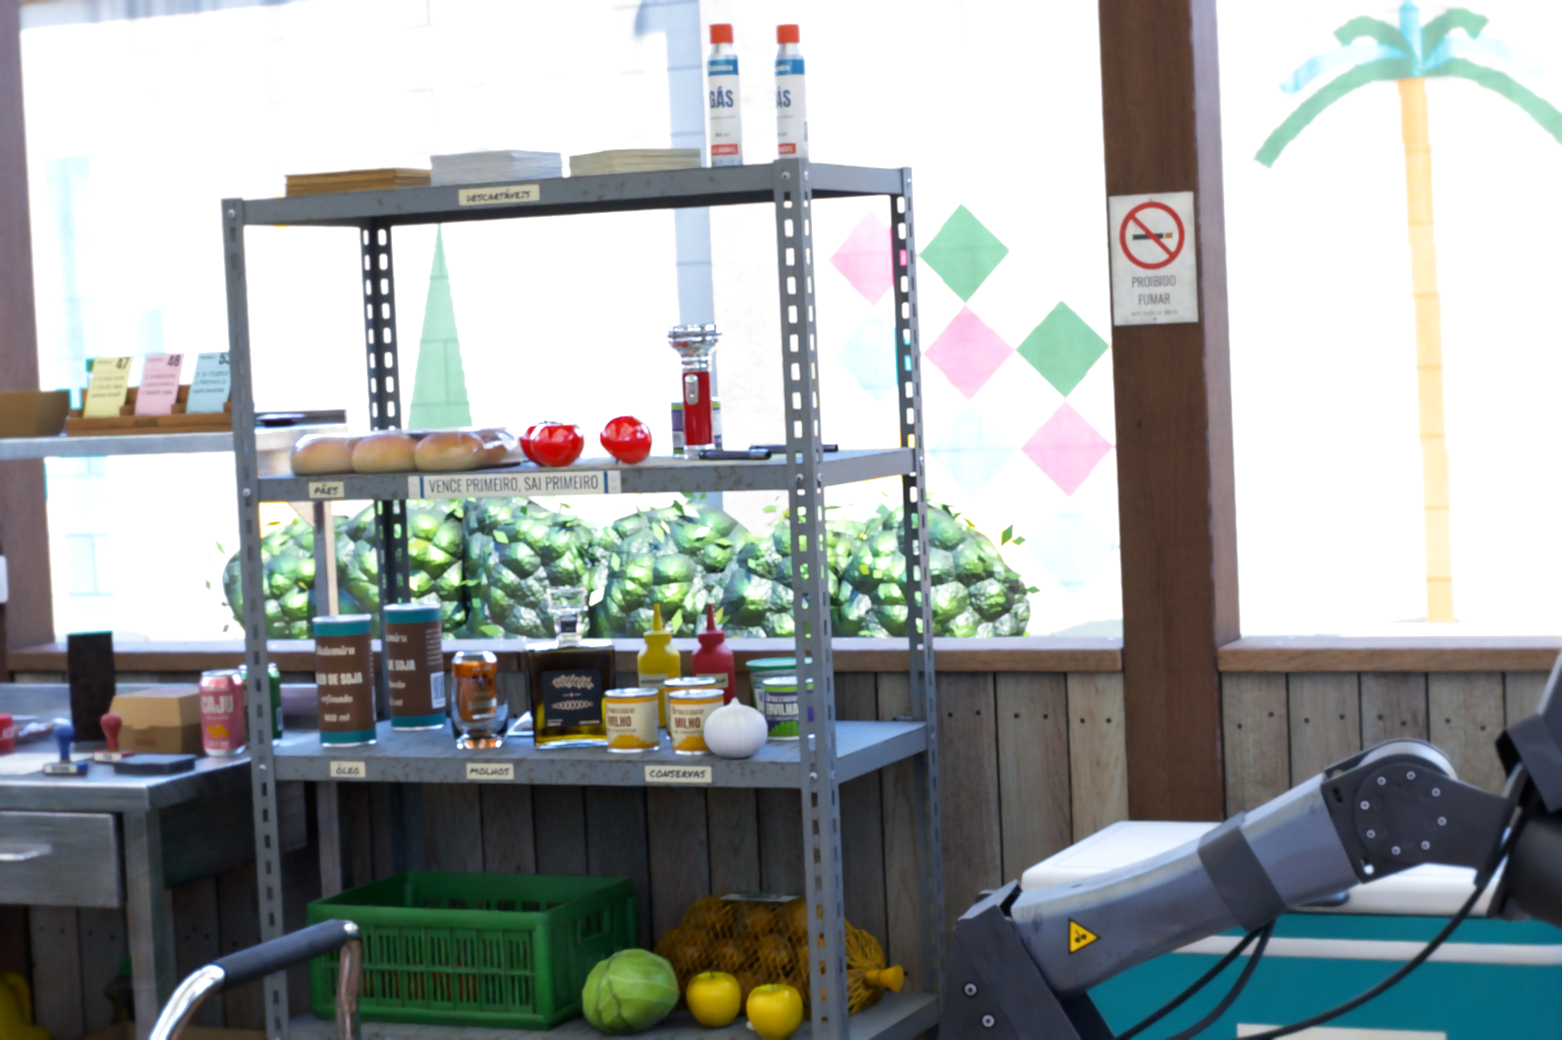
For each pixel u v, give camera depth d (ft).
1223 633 14.922
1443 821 5.108
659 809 16.050
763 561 29.830
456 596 31.587
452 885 16.074
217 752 15.581
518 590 30.799
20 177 17.703
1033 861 15.282
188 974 17.241
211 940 17.167
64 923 17.539
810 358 13.894
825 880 14.010
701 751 14.393
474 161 14.813
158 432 15.914
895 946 15.594
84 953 17.499
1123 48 14.783
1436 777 5.108
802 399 13.891
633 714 14.551
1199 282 14.721
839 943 14.897
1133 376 14.877
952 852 15.443
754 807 15.843
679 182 14.060
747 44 31.531
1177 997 5.440
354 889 15.703
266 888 15.158
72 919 17.516
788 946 15.030
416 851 16.625
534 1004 14.876
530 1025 14.892
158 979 14.864
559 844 16.285
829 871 13.999
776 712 14.758
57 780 14.975
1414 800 5.117
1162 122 14.735
